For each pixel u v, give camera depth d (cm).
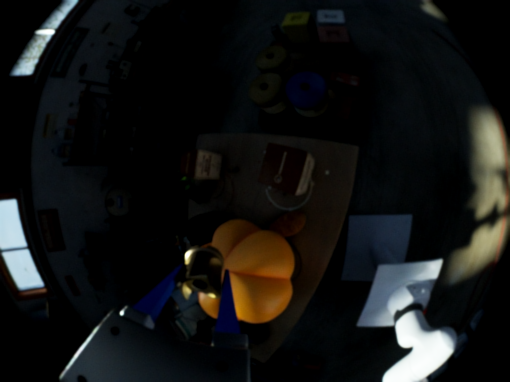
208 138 52.8
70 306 80.3
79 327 81.0
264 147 41.2
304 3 71.6
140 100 156.6
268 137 40.3
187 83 110.6
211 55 150.2
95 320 119.8
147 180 208.1
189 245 63.5
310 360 95.6
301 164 25.7
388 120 66.5
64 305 69.8
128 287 149.4
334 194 32.2
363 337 72.5
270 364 109.9
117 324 5.0
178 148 187.3
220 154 48.2
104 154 118.3
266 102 79.8
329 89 77.5
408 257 61.8
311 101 65.1
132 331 5.1
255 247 26.5
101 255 148.6
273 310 22.1
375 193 78.3
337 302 91.8
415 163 58.5
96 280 130.6
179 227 195.8
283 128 110.8
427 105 42.4
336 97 76.1
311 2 66.9
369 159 78.9
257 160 42.7
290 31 65.3
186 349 5.3
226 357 5.2
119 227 178.8
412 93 48.5
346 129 77.2
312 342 100.7
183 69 115.9
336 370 78.8
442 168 43.4
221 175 50.2
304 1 70.4
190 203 60.4
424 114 46.5
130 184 136.9
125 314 6.7
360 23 50.9
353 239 86.7
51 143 65.0
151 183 160.2
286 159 27.2
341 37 44.4
